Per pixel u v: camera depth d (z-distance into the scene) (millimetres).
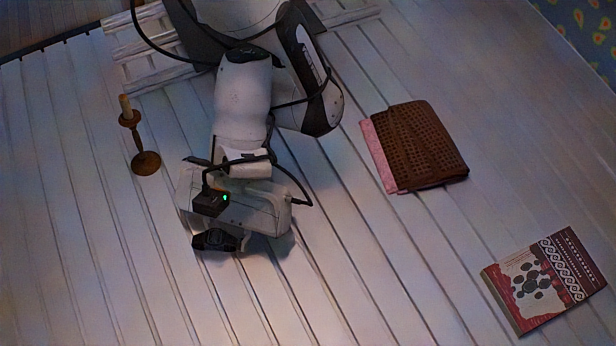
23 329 900
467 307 936
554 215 1031
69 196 1043
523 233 1011
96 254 980
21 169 1075
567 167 1090
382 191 1058
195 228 1011
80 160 1087
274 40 792
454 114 1166
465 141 1120
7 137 1129
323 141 1115
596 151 1114
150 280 957
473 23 1308
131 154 1095
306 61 833
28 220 1014
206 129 1128
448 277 965
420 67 1226
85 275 958
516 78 1215
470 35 1292
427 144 1072
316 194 1051
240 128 875
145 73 1168
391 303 940
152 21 1299
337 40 1265
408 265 977
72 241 993
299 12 801
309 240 1001
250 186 912
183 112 1151
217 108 878
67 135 1119
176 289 962
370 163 1088
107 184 1058
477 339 906
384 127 1108
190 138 1116
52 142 1110
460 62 1236
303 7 1270
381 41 1266
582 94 1197
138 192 1063
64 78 1204
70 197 1042
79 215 1022
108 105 1177
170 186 1071
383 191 1056
